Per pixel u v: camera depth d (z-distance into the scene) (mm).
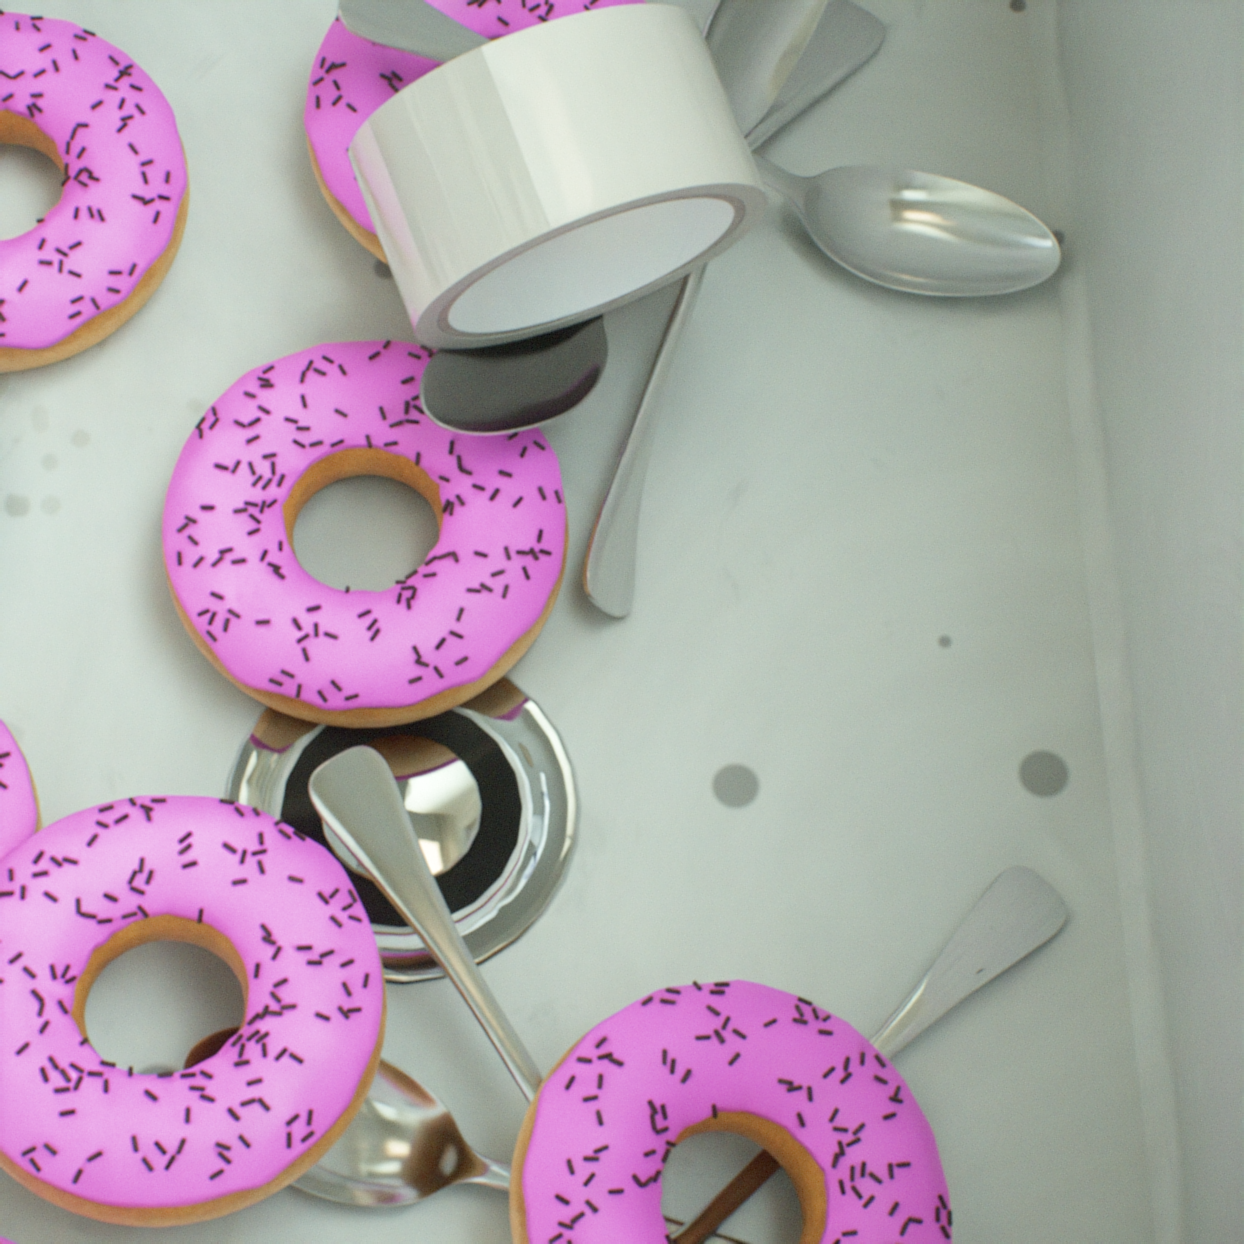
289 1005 761
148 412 884
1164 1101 807
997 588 865
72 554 867
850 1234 754
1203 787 778
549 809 838
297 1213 798
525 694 851
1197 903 785
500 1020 786
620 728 849
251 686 826
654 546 869
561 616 861
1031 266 895
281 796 841
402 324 895
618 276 855
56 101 885
